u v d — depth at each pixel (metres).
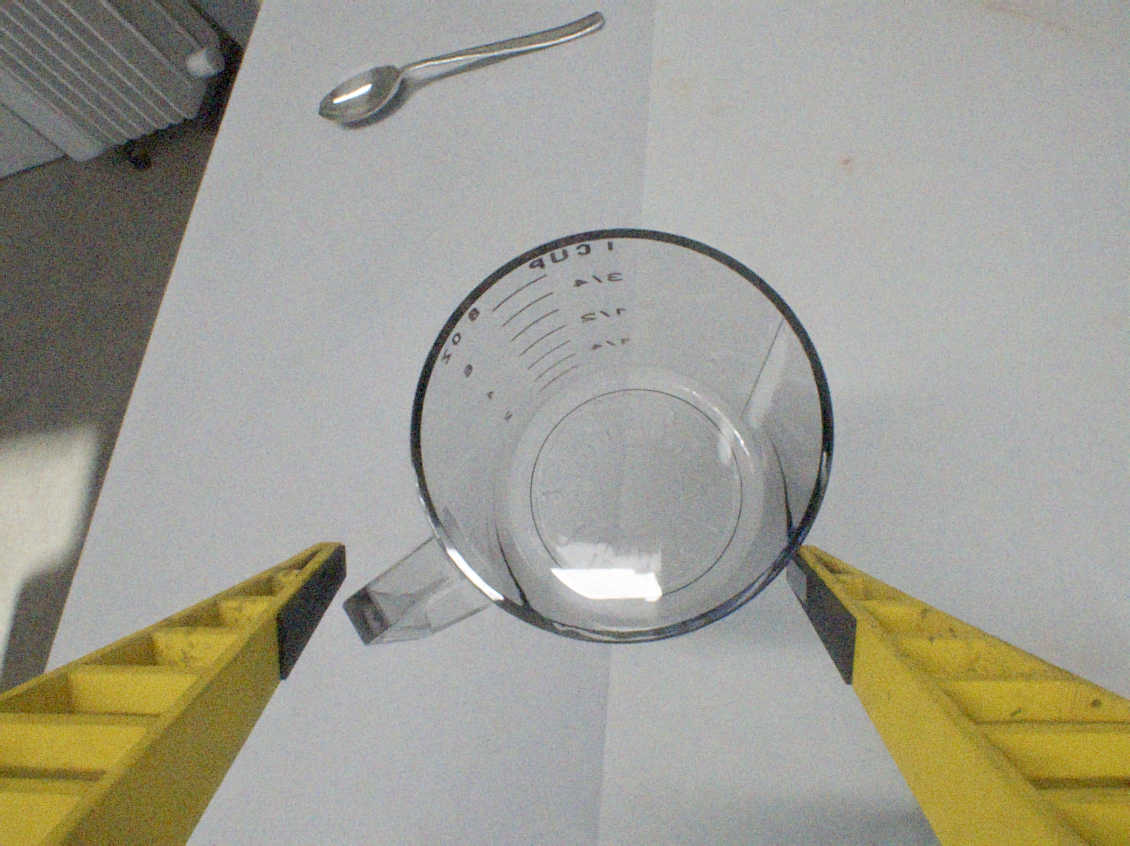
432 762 0.273
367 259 0.384
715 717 0.243
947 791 0.101
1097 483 0.226
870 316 0.273
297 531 0.336
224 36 2.040
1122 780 0.099
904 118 0.297
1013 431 0.241
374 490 0.328
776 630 0.245
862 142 0.301
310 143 0.440
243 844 0.289
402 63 0.435
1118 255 0.248
